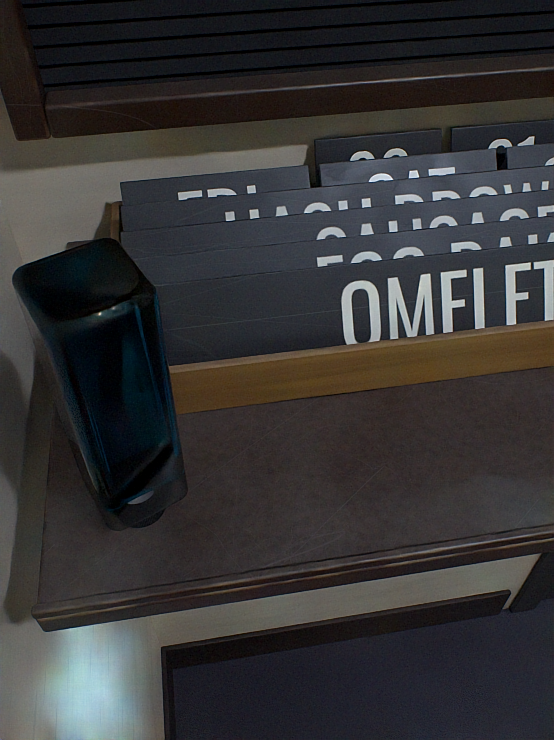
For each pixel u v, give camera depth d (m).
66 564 0.363
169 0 0.428
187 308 0.419
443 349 0.427
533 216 0.491
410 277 0.433
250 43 0.456
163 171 0.528
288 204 0.492
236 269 0.445
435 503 0.387
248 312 0.424
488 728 1.210
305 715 1.226
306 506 0.386
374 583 1.165
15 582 0.445
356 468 0.404
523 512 0.383
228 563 0.363
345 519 0.380
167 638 1.194
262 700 1.244
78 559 0.365
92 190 0.530
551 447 0.414
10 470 0.465
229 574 0.358
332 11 0.449
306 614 1.216
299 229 0.471
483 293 0.442
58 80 0.453
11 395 0.489
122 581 0.356
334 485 0.396
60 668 0.529
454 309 0.442
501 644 1.312
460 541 0.362
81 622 0.351
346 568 0.355
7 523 0.444
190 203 0.484
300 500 0.389
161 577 0.357
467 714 1.226
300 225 0.471
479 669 1.280
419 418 0.430
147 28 0.438
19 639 0.439
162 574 0.358
